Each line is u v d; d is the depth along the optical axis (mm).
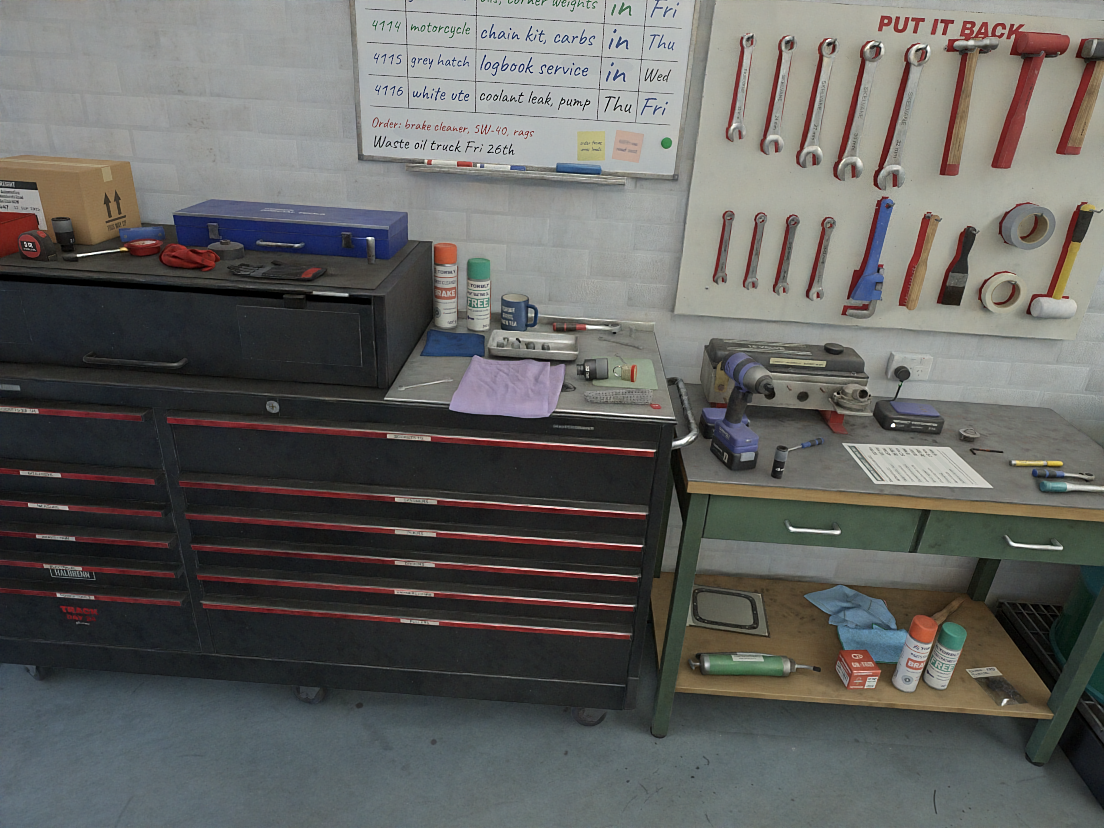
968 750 2176
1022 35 1810
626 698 2025
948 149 1957
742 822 1927
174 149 2076
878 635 2279
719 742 2154
